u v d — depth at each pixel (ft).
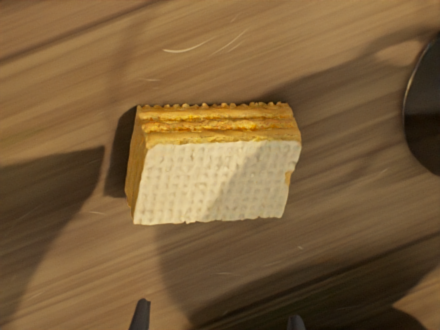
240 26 1.029
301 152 1.154
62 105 1.031
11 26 0.962
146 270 1.204
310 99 1.110
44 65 0.997
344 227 1.247
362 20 1.064
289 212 1.207
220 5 1.008
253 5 1.018
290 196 1.191
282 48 1.059
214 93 1.071
